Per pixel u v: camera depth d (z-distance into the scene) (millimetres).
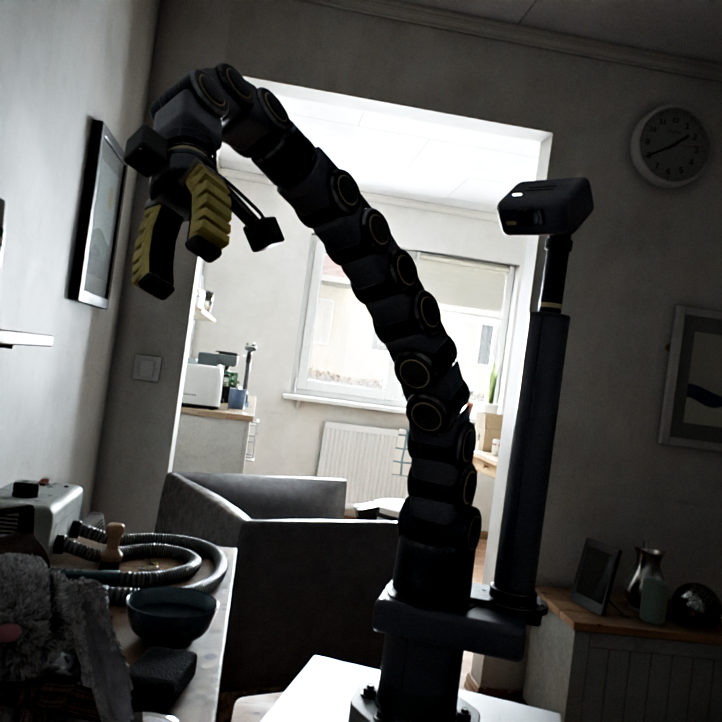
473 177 4676
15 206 1409
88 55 1759
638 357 2763
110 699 681
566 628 2382
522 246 5613
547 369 925
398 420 5488
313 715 965
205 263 5300
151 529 2529
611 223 2748
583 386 2734
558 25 2639
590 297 2738
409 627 875
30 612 567
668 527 2779
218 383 3254
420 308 815
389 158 4507
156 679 819
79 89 1721
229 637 1842
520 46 2701
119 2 1983
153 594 1054
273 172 719
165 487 2406
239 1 2567
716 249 2803
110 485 2511
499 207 914
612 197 2748
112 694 679
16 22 1302
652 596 2395
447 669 887
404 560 904
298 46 2594
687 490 2789
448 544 896
